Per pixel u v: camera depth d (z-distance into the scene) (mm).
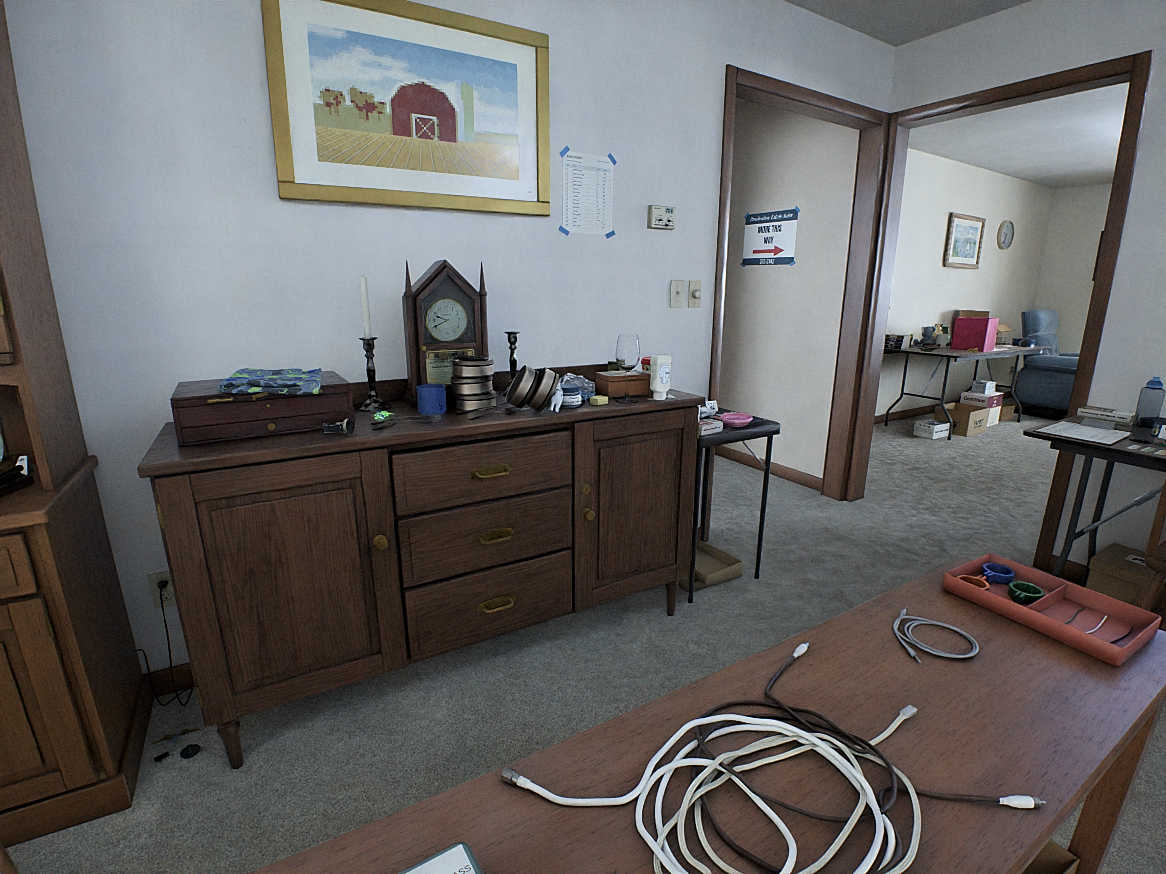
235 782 1372
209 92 1423
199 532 1221
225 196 1493
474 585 1607
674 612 2131
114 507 1516
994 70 2365
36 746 1157
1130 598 1964
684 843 469
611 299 2195
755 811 509
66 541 1202
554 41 1855
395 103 1637
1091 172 5266
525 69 1807
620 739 596
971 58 2435
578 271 2094
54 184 1306
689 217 2299
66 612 1152
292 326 1650
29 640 1111
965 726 606
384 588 1472
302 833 1245
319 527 1355
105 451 1479
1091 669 693
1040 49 2209
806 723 605
